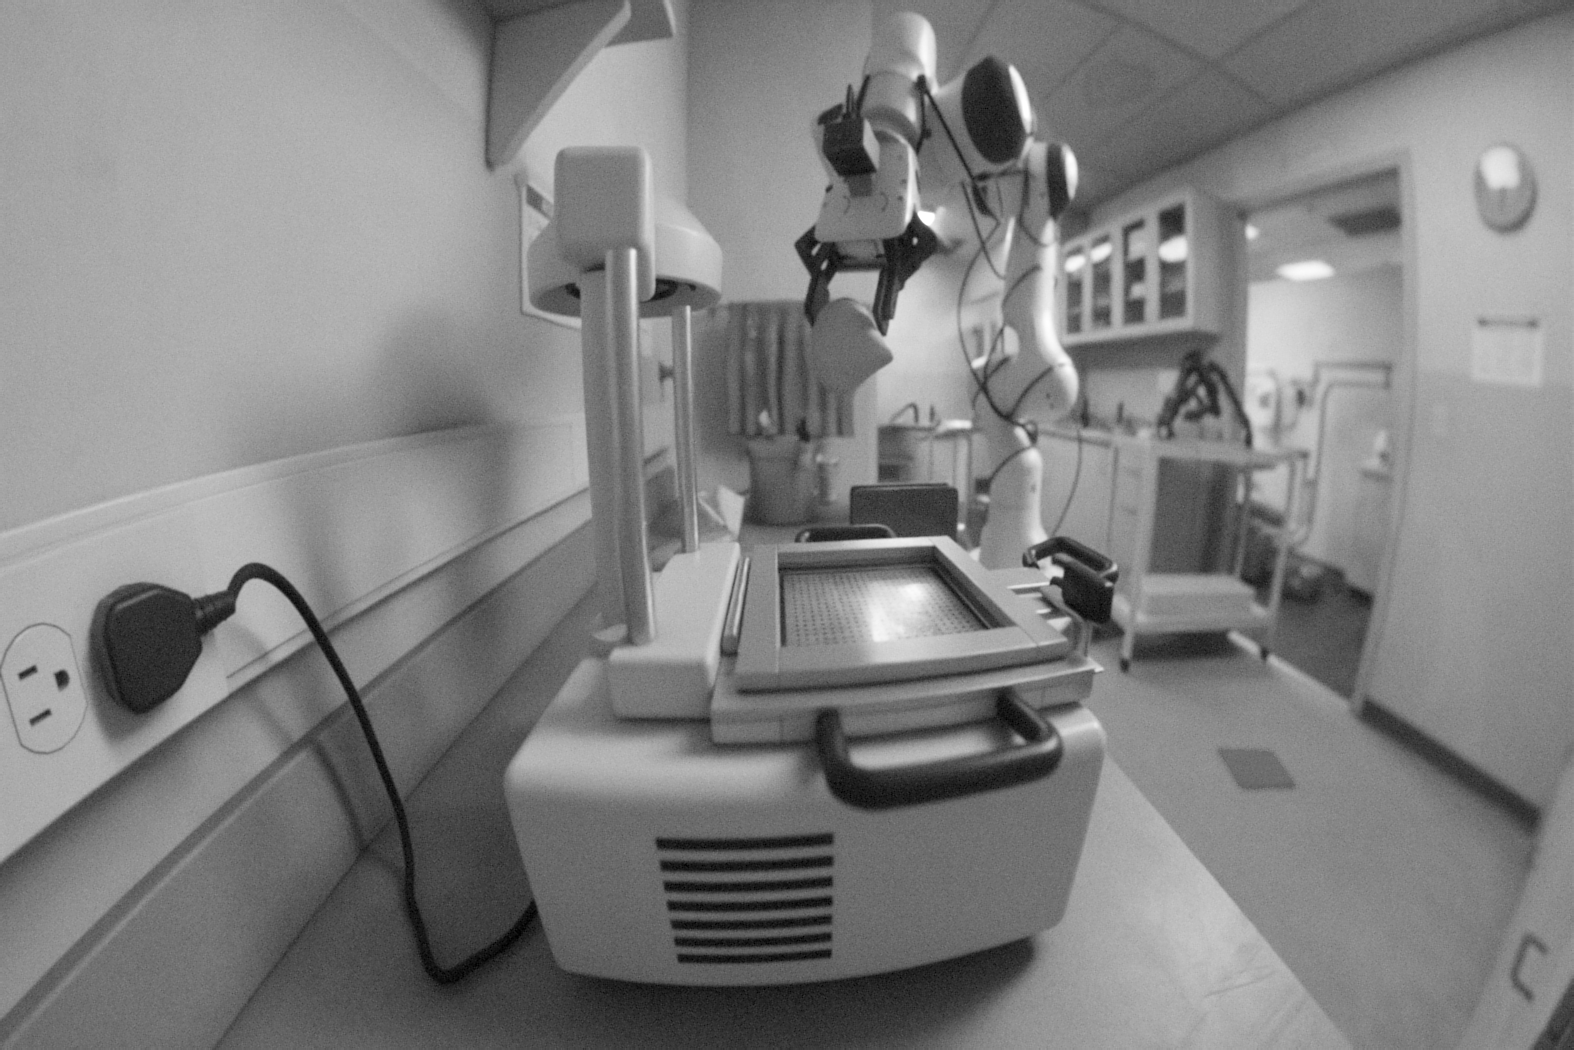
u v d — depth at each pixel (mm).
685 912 155
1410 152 792
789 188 1433
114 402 69
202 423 118
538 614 468
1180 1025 125
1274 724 1368
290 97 143
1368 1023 390
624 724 175
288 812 145
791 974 164
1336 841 813
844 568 313
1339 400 2423
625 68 745
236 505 127
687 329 273
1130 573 2395
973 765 125
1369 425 2146
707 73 1344
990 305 5782
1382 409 2015
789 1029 159
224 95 100
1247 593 1812
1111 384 3183
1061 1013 149
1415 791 771
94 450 60
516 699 372
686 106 1341
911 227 386
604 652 224
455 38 285
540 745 158
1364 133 991
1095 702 1777
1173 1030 125
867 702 166
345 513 203
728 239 1447
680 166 1294
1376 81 862
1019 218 772
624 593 179
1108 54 1540
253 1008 90
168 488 91
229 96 104
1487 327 592
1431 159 705
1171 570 2261
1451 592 796
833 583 290
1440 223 727
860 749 164
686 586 241
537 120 371
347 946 142
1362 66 874
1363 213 1775
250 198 131
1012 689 170
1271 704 1482
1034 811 159
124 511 69
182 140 83
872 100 395
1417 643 941
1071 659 181
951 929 167
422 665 277
